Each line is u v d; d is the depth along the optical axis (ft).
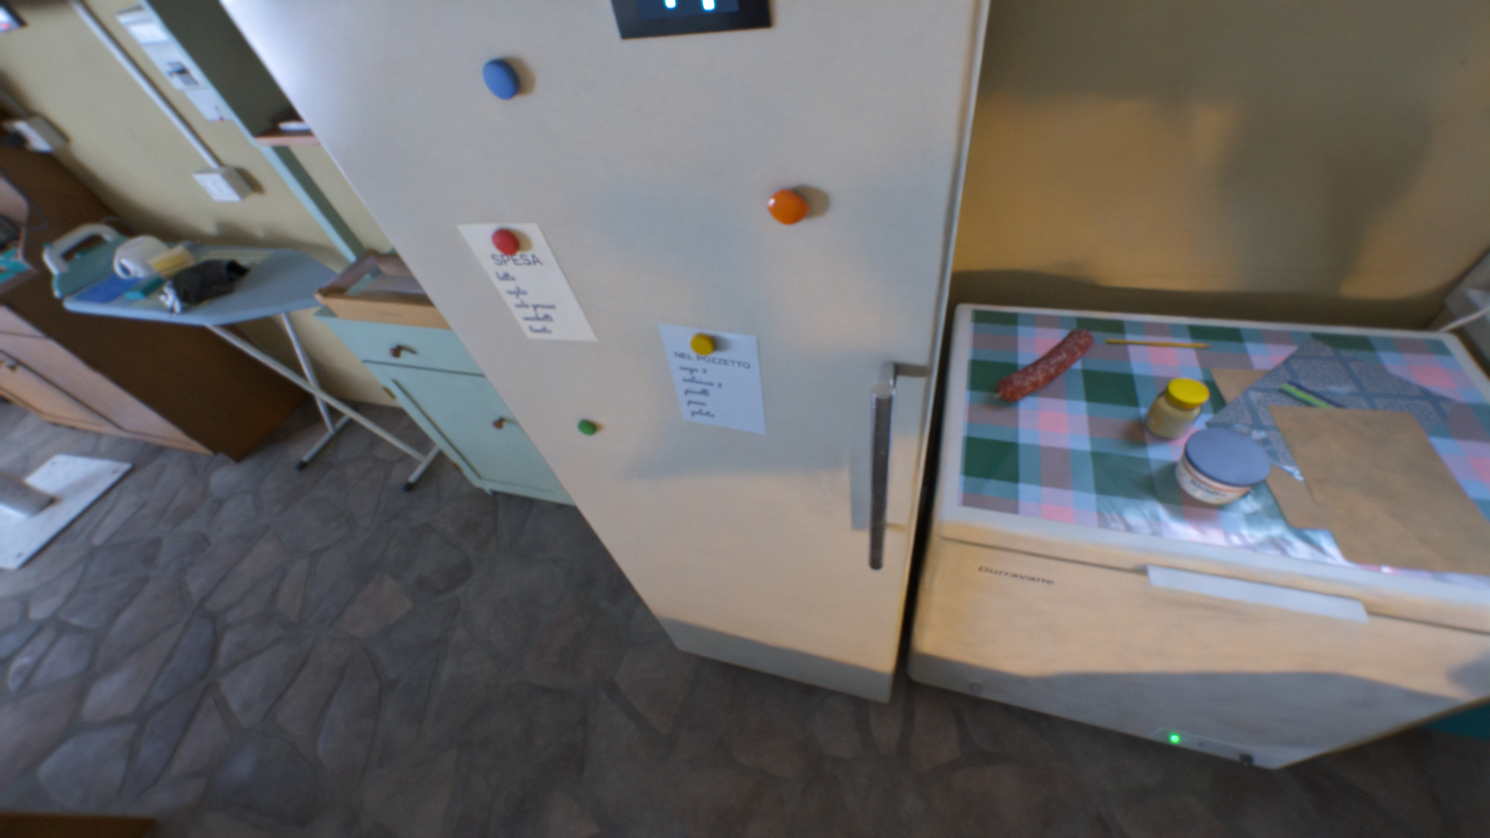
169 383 7.111
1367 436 2.757
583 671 5.331
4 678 6.157
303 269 5.465
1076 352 3.229
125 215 6.496
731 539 3.088
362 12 1.391
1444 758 4.063
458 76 1.450
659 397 2.271
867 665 4.046
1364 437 2.755
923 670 4.500
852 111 1.249
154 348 6.933
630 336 2.036
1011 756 4.431
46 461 8.574
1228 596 2.432
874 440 1.789
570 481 3.100
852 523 2.598
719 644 4.687
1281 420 2.880
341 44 1.474
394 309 4.302
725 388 2.107
